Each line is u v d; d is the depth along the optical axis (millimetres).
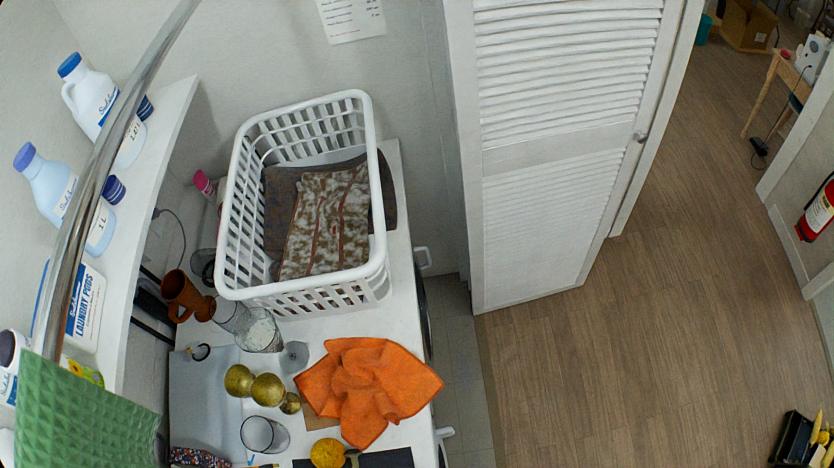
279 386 769
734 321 1578
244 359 911
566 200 1201
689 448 1336
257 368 895
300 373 872
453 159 1233
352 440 771
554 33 705
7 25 448
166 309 976
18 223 540
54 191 506
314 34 879
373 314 931
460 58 726
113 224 663
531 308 1814
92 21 680
